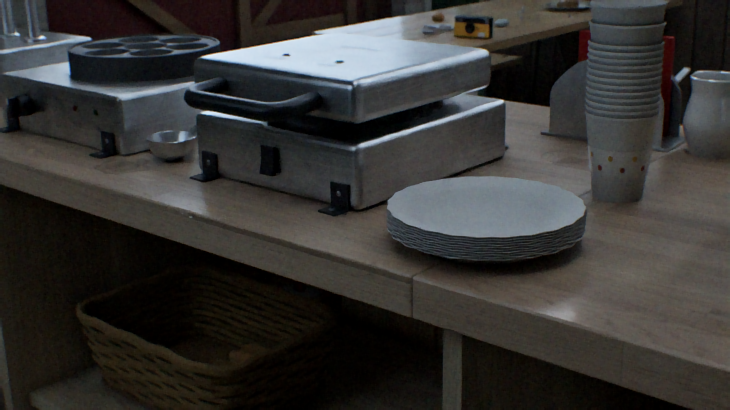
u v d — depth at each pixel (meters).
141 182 1.141
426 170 1.092
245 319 1.659
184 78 1.333
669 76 1.247
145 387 1.487
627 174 1.022
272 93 1.059
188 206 1.053
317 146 1.034
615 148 1.013
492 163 1.187
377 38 1.234
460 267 0.873
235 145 1.118
